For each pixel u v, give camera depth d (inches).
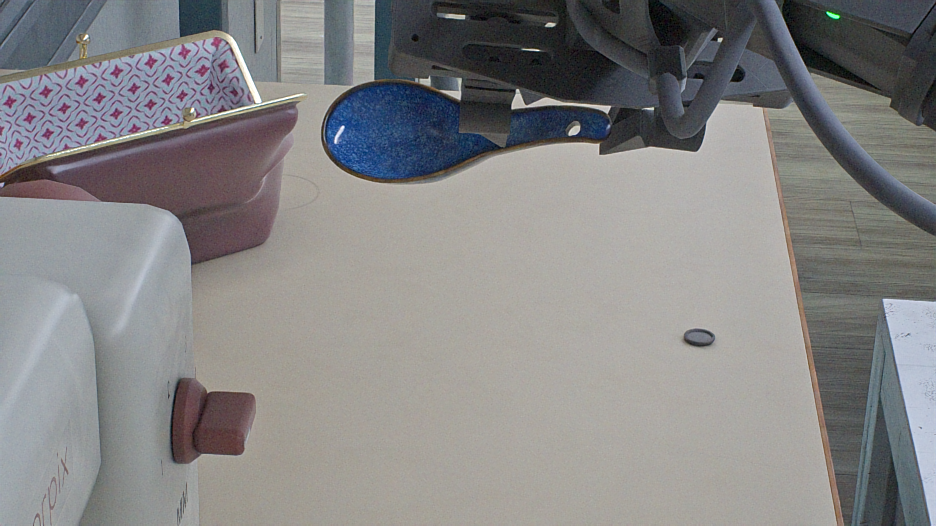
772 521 43.15
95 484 28.75
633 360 49.21
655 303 51.90
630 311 51.47
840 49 24.86
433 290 52.20
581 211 56.71
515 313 51.20
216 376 47.96
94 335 27.86
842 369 119.99
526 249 54.47
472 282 52.66
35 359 25.69
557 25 29.36
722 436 46.18
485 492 43.84
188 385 30.33
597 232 55.53
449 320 50.77
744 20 23.95
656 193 57.93
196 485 32.57
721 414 47.05
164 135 50.26
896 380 52.99
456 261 53.72
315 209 56.34
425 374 48.32
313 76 159.44
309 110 62.70
